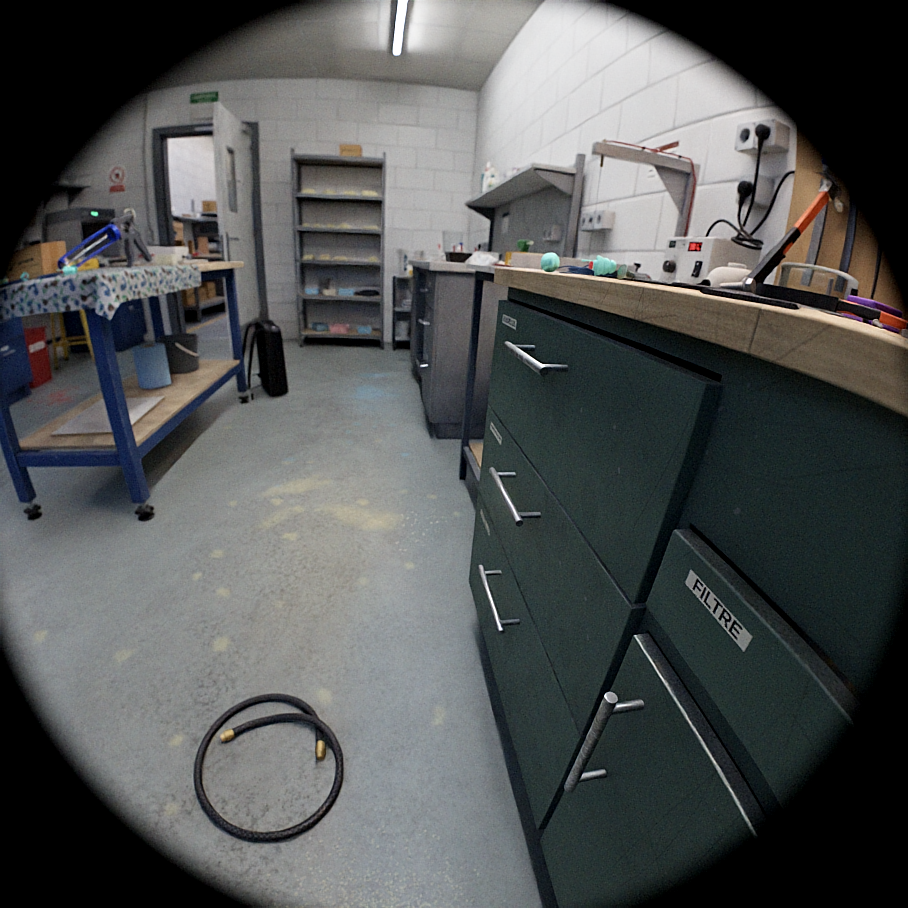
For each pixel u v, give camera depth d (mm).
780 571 251
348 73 3497
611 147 1042
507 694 792
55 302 1066
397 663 1032
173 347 2131
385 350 4421
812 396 229
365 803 732
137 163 3625
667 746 328
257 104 3603
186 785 714
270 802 713
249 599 1183
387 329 4772
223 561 1319
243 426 2333
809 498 232
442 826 705
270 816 690
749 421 278
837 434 213
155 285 1389
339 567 1338
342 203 4140
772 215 912
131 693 871
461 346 2121
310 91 3629
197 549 1360
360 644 1076
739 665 260
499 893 604
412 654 1059
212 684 927
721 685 275
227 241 3367
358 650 1058
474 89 3804
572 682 515
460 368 2170
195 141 6325
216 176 3091
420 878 622
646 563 371
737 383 288
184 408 1798
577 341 501
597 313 487
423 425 2518
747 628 256
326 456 2055
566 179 1838
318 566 1336
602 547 448
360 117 3806
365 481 1855
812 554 228
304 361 3781
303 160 3736
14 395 2488
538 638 634
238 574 1272
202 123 3578
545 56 2190
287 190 4004
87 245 3784
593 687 461
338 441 2227
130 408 1681
